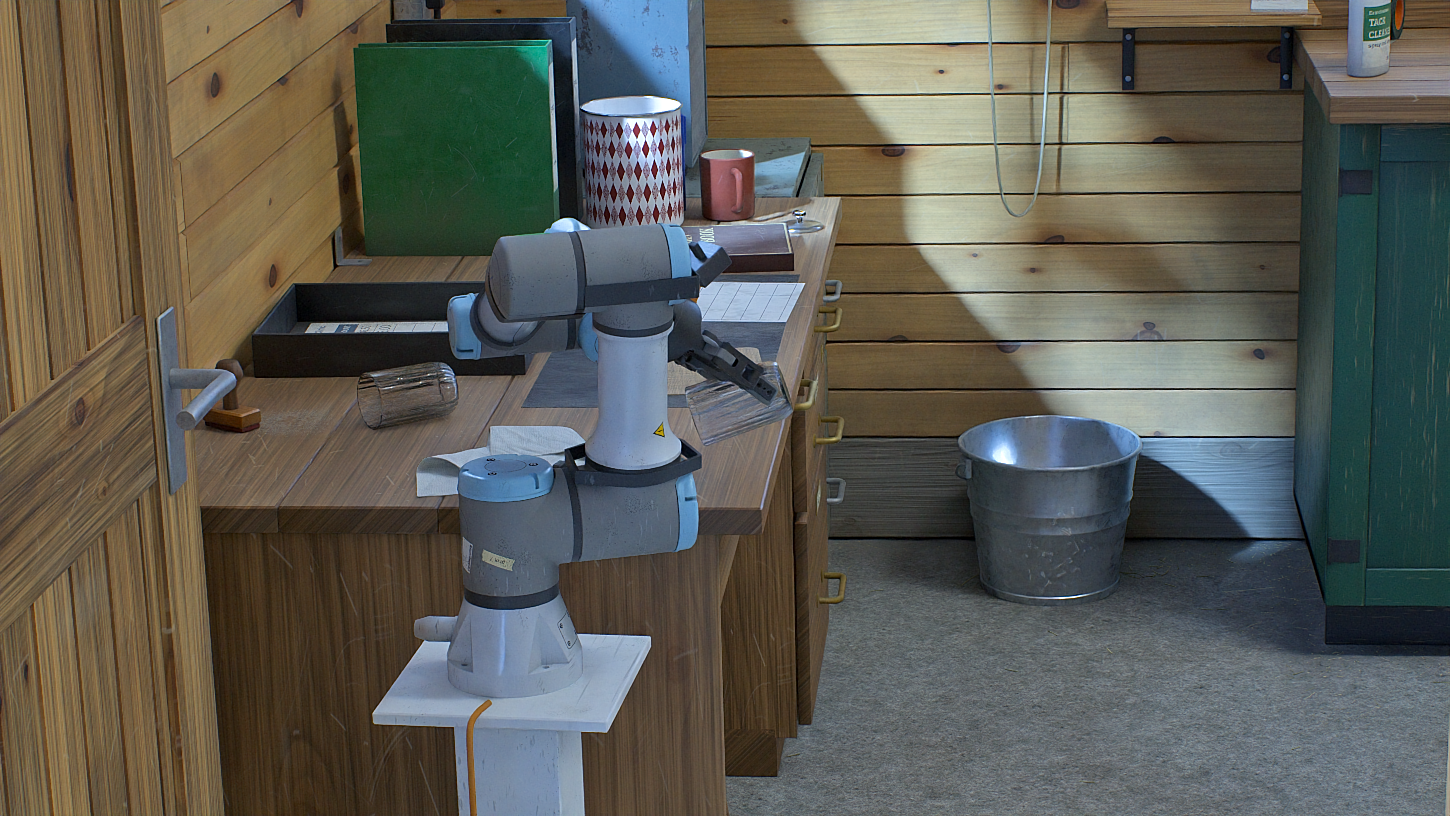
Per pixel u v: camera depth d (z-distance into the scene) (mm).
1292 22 4847
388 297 3883
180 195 3444
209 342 3568
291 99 3970
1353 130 4481
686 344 3082
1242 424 5220
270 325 3733
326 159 4172
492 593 2809
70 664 2434
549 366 3675
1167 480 5260
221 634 3240
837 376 5261
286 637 3234
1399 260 4536
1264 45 5034
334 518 3170
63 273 2410
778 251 4120
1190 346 5189
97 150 2486
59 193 2399
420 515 3160
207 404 2557
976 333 5217
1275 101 5059
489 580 2807
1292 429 5214
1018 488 4928
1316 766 4330
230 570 3218
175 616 2678
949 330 5220
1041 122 5104
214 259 3589
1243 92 5067
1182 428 5231
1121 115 5089
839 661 4780
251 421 3438
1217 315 5170
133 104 2550
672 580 3176
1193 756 4377
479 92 4180
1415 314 4557
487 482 2782
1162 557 5216
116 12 2513
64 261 2412
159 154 2621
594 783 3249
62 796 2419
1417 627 4771
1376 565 4672
